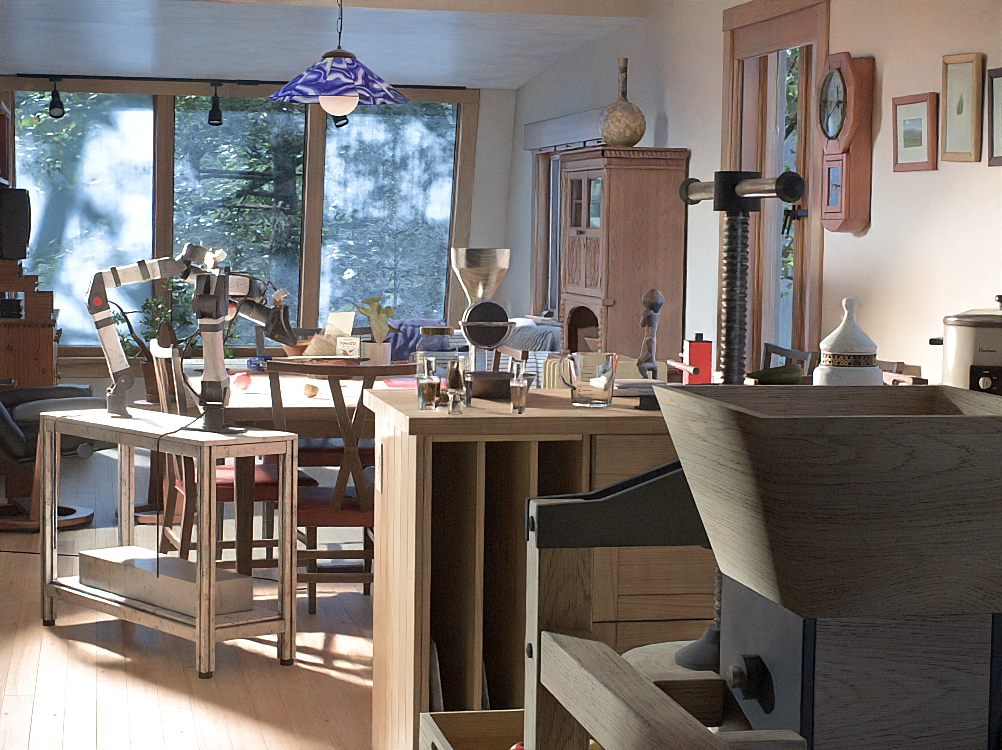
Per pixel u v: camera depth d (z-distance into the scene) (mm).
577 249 9204
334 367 5904
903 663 1796
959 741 1813
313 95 6691
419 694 4182
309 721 5225
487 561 4666
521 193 12175
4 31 10248
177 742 4996
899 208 6463
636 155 8658
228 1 8971
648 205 8711
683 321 8831
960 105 5958
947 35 6099
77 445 8329
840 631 1782
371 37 10439
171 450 5765
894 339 6504
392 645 4472
